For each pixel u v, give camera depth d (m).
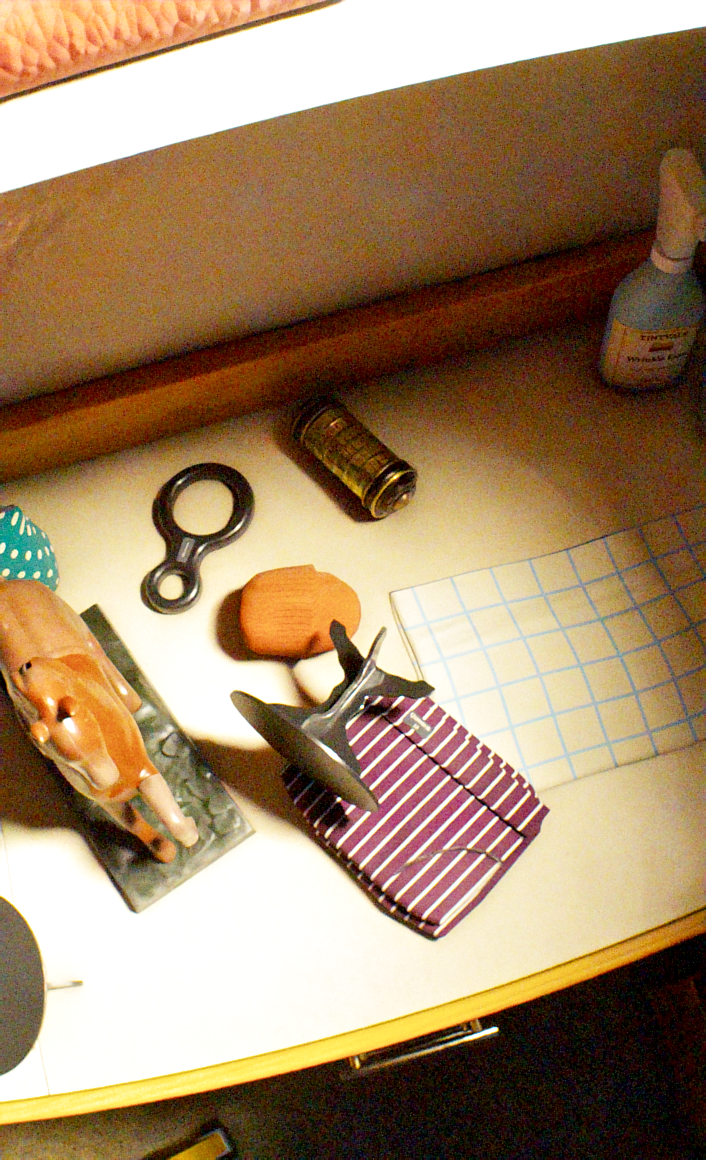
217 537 0.769
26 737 0.701
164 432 0.841
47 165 0.257
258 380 0.817
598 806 0.621
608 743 0.644
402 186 0.723
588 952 0.565
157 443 0.846
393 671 0.700
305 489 0.801
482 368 0.851
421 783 0.628
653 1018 1.226
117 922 0.614
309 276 0.776
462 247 0.794
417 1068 1.237
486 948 0.577
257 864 0.629
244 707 0.621
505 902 0.593
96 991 0.586
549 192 0.766
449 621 0.715
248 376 0.809
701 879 0.580
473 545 0.752
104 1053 0.560
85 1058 0.559
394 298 0.818
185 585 0.762
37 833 0.657
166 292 0.749
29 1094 0.545
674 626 0.688
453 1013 0.554
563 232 0.810
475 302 0.808
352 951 0.587
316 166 0.686
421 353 0.845
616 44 0.658
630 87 0.694
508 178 0.743
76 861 0.642
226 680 0.712
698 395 0.806
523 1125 1.162
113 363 0.798
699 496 0.750
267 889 0.618
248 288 0.769
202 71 0.251
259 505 0.797
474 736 0.645
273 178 0.685
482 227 0.780
